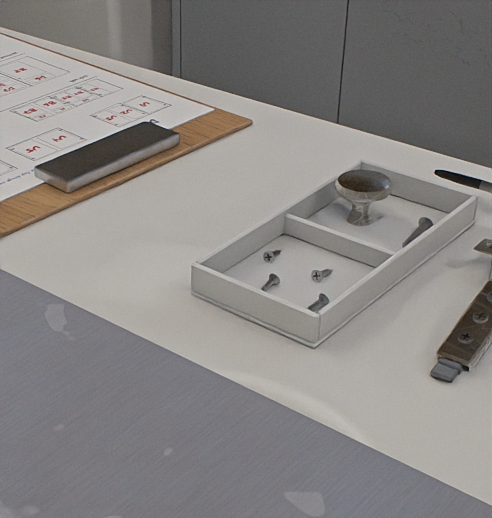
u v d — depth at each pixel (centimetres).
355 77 205.9
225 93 77.5
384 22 196.1
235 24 220.8
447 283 54.4
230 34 222.9
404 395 46.8
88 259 57.9
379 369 48.4
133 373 48.3
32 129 72.0
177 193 64.2
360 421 45.4
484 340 48.2
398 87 200.2
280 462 42.8
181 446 43.9
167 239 59.5
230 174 66.1
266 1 212.7
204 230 60.2
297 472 42.2
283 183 64.8
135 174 66.1
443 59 191.1
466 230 59.0
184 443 44.0
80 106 75.1
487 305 49.8
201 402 46.3
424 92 196.8
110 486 42.0
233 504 40.9
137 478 42.3
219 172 66.4
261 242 57.3
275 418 45.1
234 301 52.3
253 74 223.4
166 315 52.9
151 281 55.7
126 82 78.7
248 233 55.9
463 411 45.7
